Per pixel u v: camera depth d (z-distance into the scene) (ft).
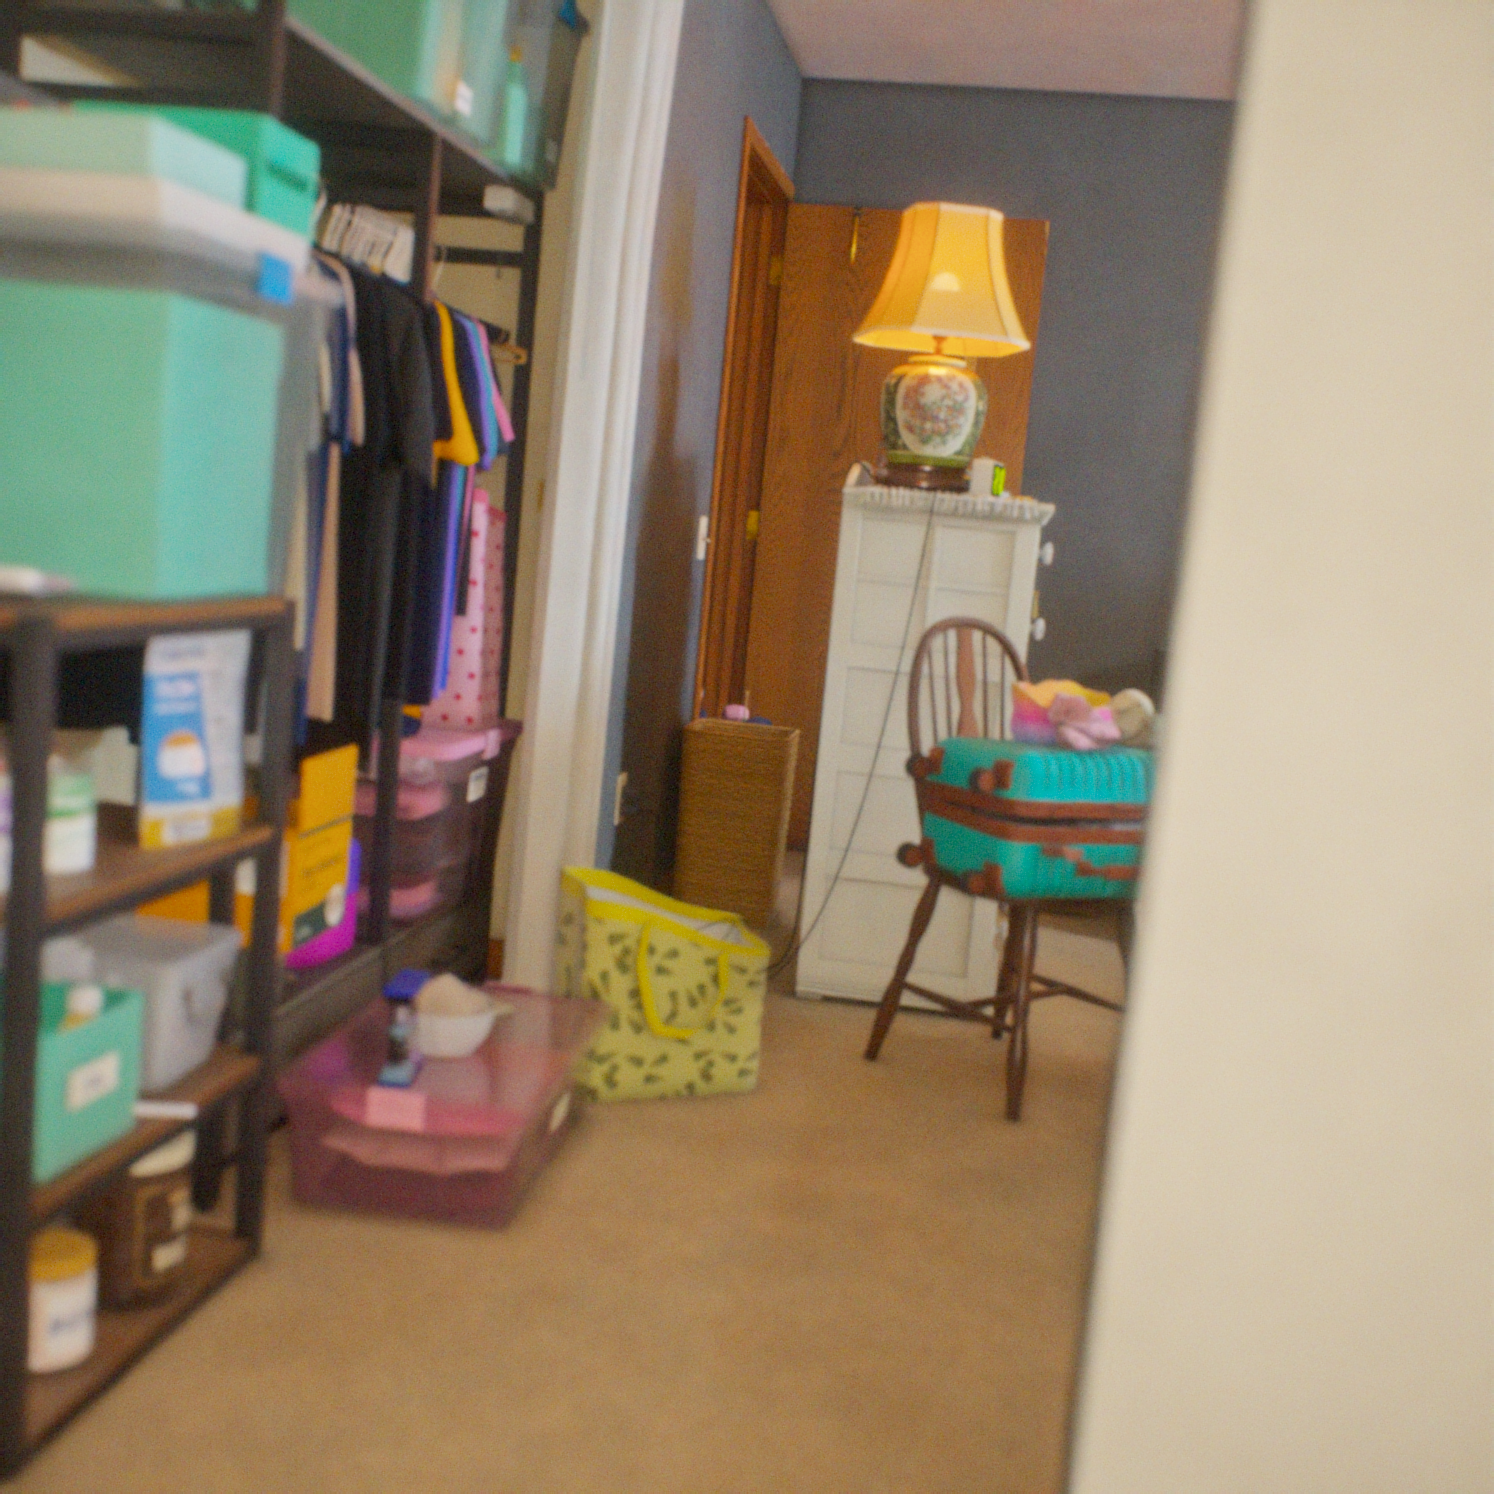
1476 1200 3.910
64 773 6.136
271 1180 8.562
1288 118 3.717
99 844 6.692
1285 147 3.725
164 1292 6.972
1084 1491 4.132
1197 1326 4.044
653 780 14.438
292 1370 6.749
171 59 8.363
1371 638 3.810
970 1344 7.498
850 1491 6.260
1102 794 10.178
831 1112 10.328
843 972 12.748
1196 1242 4.022
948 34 16.098
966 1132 10.196
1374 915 3.875
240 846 7.087
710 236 14.275
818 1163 9.476
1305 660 3.837
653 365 12.736
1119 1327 4.074
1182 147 17.592
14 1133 5.661
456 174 10.659
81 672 8.050
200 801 6.890
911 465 12.496
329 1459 6.156
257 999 7.503
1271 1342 4.021
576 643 11.174
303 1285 7.473
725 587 18.538
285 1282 7.485
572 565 11.088
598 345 10.930
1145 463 17.997
